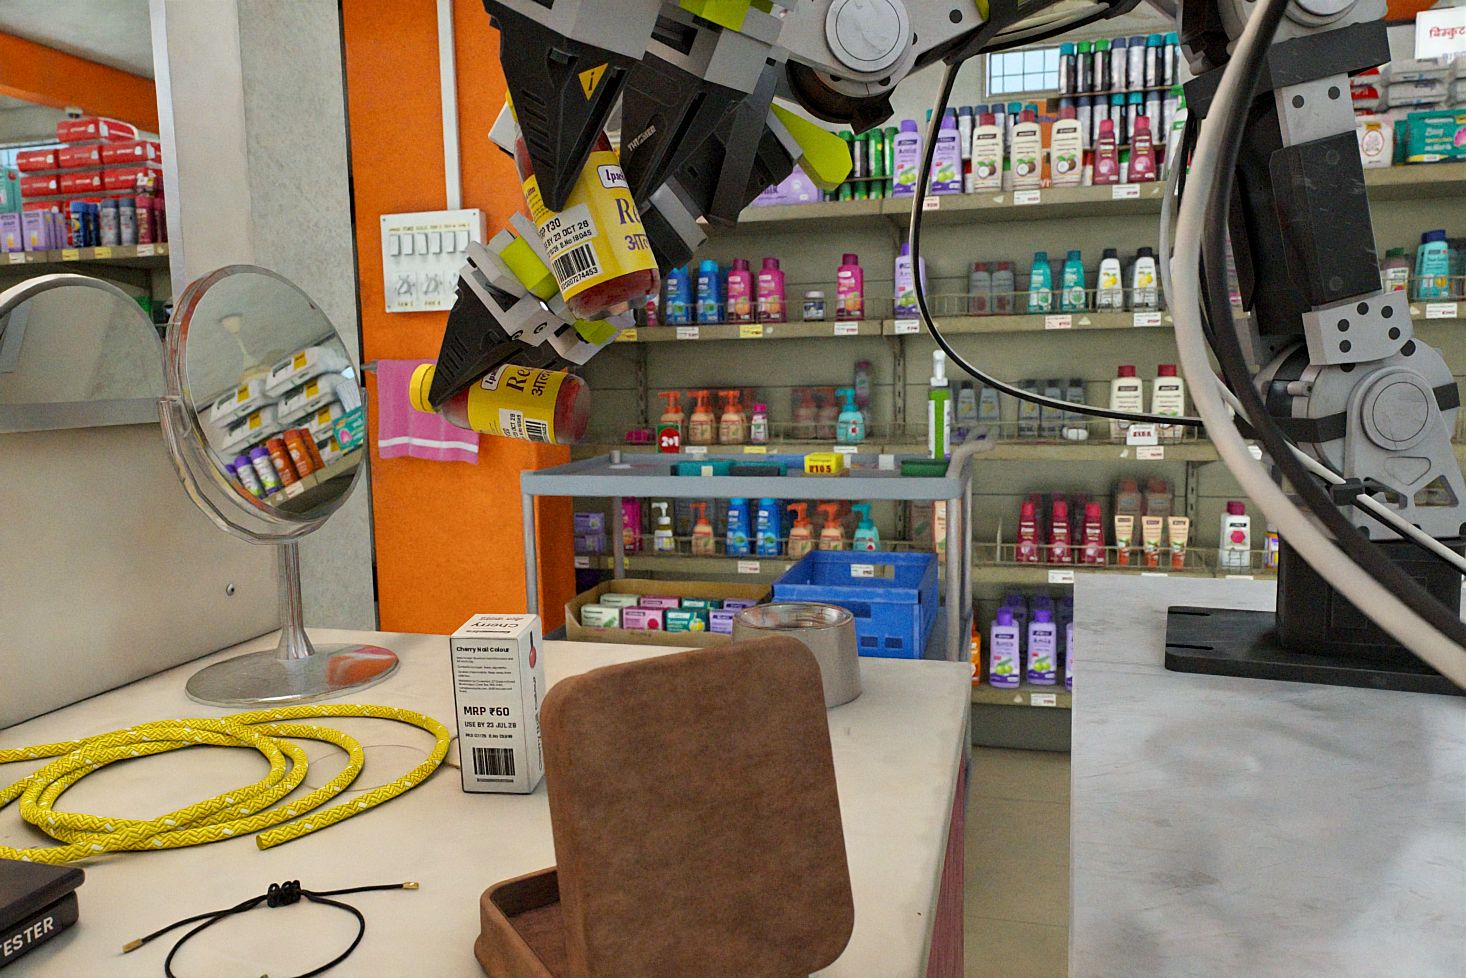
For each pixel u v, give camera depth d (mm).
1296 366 592
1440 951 315
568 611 2305
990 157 2832
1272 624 659
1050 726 2974
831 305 3400
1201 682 578
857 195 3571
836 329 2972
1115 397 2844
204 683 625
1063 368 3236
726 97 426
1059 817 2556
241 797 450
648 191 430
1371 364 566
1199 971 307
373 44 2469
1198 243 229
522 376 550
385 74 2470
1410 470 568
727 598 2476
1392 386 558
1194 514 3174
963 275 3282
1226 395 576
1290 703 540
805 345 3437
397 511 2594
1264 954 315
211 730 536
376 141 2496
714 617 2276
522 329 504
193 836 423
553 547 2576
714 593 2483
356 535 911
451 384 530
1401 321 557
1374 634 577
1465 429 2974
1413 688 553
